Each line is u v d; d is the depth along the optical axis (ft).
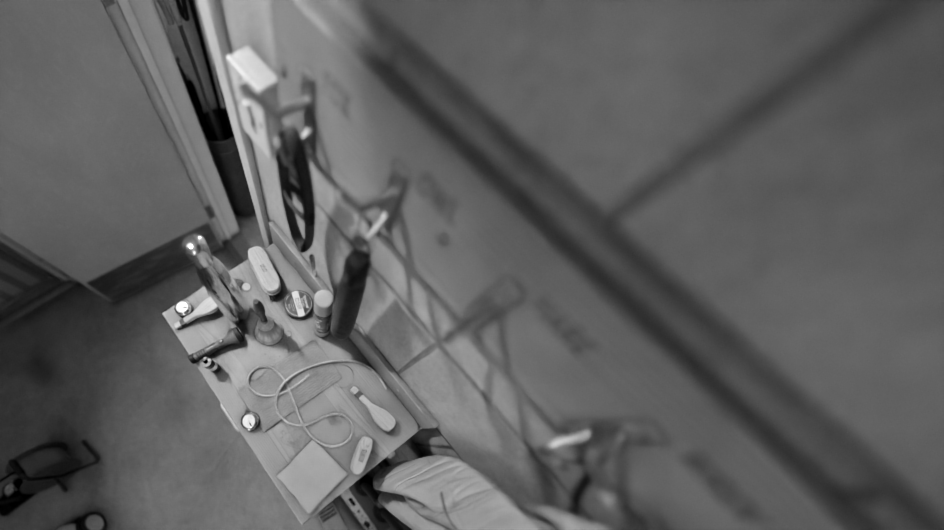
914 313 0.346
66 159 3.160
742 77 0.346
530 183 0.600
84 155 3.215
